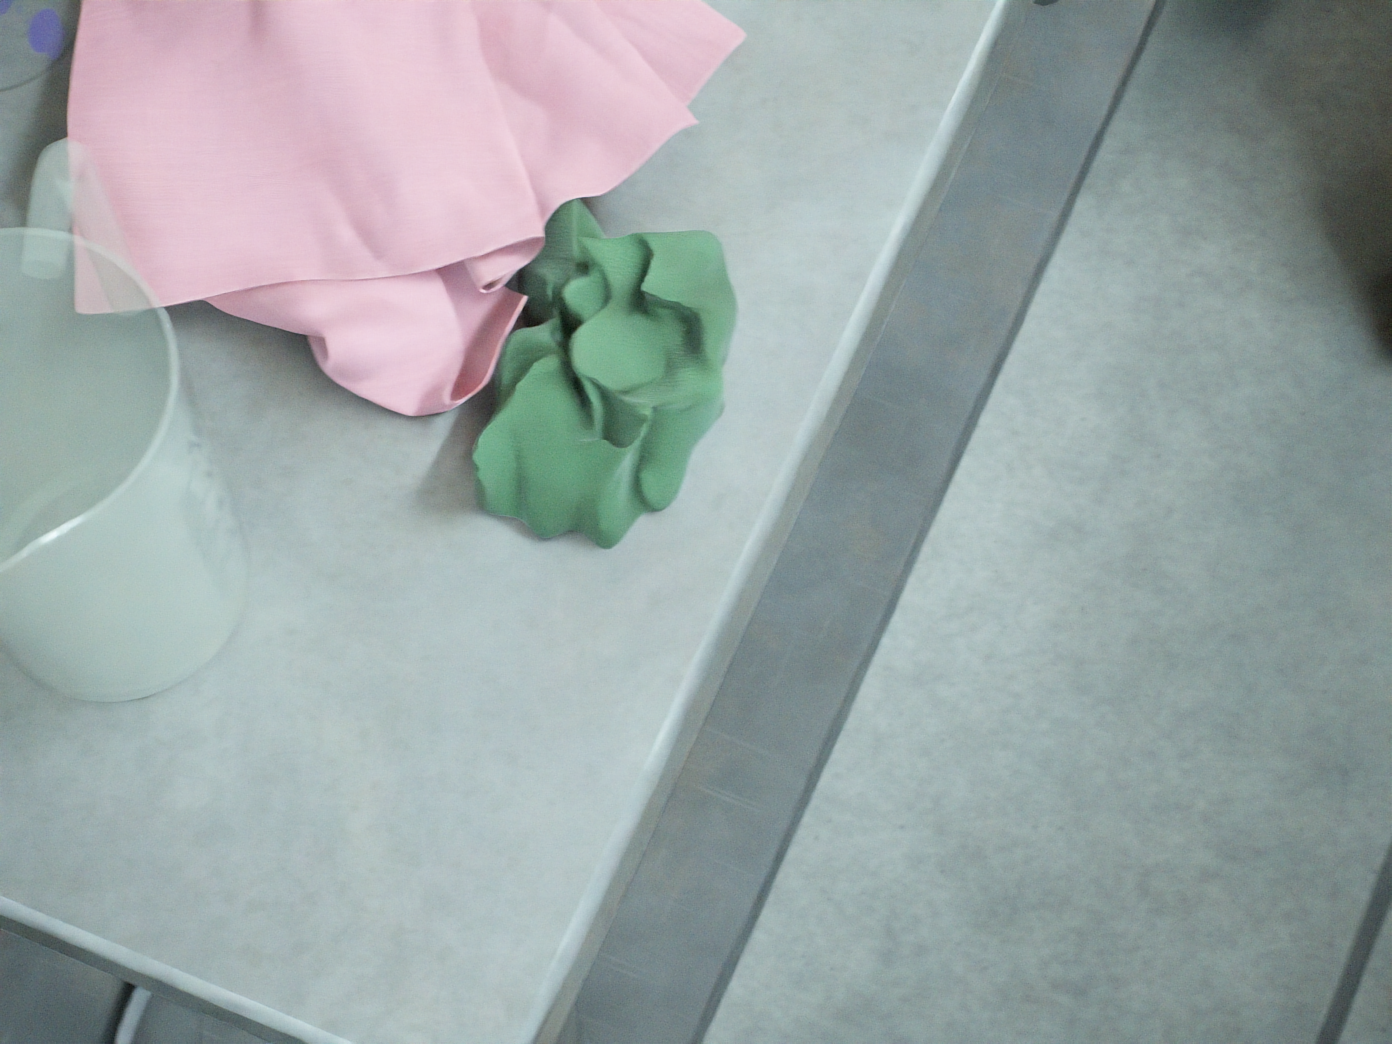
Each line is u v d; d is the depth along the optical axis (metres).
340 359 1.015
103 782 0.993
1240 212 2.018
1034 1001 1.851
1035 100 1.828
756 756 1.702
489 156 1.045
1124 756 1.899
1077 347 1.993
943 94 1.058
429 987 0.964
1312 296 1.995
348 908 0.974
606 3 1.077
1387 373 1.974
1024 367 1.991
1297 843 1.874
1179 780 1.892
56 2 1.092
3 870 0.985
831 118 1.058
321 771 0.990
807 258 1.041
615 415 0.996
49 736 1.000
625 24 1.074
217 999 0.970
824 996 1.860
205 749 0.995
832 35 1.069
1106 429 1.973
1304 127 2.036
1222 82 2.051
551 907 0.970
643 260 1.022
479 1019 0.959
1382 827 1.874
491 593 1.007
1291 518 1.945
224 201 1.048
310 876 0.978
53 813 0.991
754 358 1.029
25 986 1.684
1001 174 1.813
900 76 1.062
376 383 1.022
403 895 0.974
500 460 1.003
